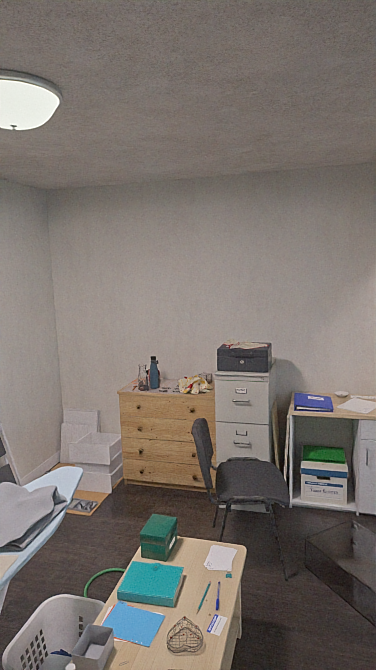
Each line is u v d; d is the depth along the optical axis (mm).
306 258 3416
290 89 1775
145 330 3863
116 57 1456
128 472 3627
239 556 2043
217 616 1701
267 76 1643
